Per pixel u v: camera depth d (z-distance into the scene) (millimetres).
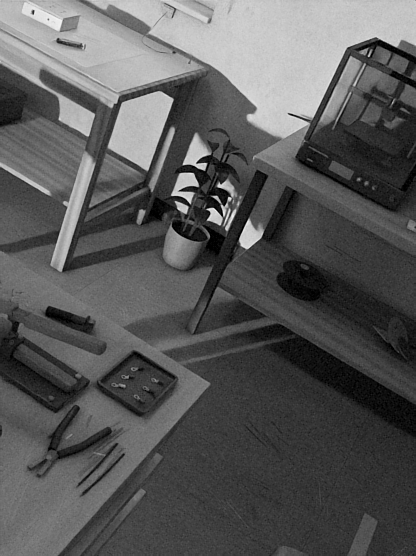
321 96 3107
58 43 2799
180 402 1341
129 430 1241
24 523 1030
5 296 1411
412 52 2886
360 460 2748
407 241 2446
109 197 3226
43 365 1245
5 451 1118
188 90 3201
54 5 2962
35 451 1137
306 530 2380
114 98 2603
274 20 3074
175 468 2400
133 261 3305
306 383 3018
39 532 1026
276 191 3361
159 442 1248
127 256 3321
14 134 3394
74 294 2960
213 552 2185
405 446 2909
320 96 3109
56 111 3723
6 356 1264
